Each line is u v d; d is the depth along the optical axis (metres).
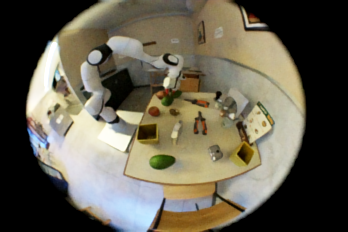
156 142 0.301
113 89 1.576
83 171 0.568
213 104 0.524
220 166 0.224
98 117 1.591
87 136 1.200
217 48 0.555
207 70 1.043
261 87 0.212
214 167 0.229
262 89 0.208
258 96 0.251
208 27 0.459
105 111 0.442
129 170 0.250
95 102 0.352
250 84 0.302
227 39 0.320
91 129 1.360
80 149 0.917
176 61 0.406
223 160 0.241
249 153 0.178
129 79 2.196
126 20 0.735
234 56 0.362
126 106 1.875
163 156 0.251
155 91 2.296
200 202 0.362
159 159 0.236
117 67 2.042
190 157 0.285
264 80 0.174
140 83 2.534
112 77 1.467
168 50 1.633
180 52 1.646
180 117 0.463
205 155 0.279
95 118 1.495
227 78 0.574
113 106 1.631
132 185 0.606
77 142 1.040
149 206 0.367
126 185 0.593
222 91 0.715
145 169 0.258
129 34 1.183
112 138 0.554
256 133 0.198
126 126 0.647
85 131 1.313
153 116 0.471
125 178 0.676
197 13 0.384
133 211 0.256
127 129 0.621
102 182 0.540
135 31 1.128
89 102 0.324
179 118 0.458
